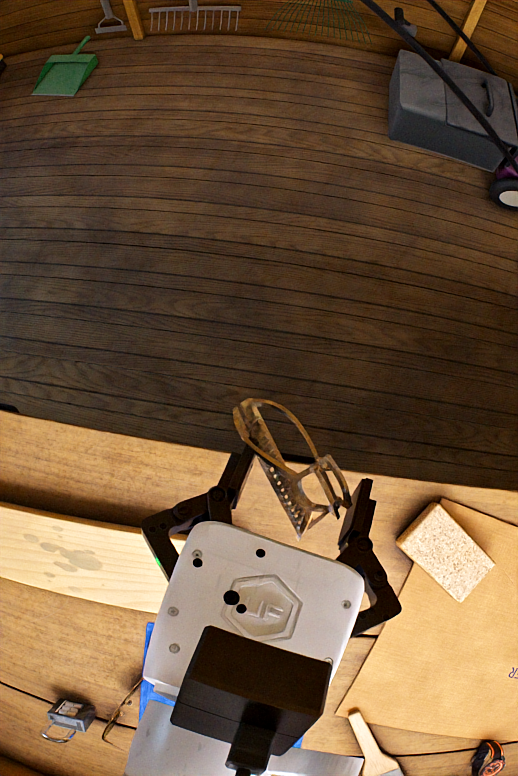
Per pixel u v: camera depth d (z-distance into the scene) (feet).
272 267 4.934
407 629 1.823
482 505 1.880
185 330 4.877
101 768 1.756
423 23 4.401
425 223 4.982
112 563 1.744
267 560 0.882
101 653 1.826
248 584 0.849
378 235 4.967
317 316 4.884
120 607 1.847
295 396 4.812
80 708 1.750
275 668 0.461
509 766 1.732
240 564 0.870
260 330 4.873
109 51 5.281
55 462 1.904
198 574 0.850
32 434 1.915
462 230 4.977
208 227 4.981
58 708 1.690
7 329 4.894
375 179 5.033
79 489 1.894
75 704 1.763
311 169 5.045
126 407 4.808
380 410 4.795
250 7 4.673
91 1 4.384
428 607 1.832
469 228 4.980
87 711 1.726
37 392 4.827
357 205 5.001
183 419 4.795
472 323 4.876
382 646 1.817
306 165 5.050
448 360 4.840
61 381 4.836
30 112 5.189
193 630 0.786
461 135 4.187
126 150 5.089
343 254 4.946
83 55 5.062
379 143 5.085
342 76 5.190
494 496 1.883
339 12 4.563
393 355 4.846
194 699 0.447
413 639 1.818
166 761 0.614
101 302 4.911
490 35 4.190
